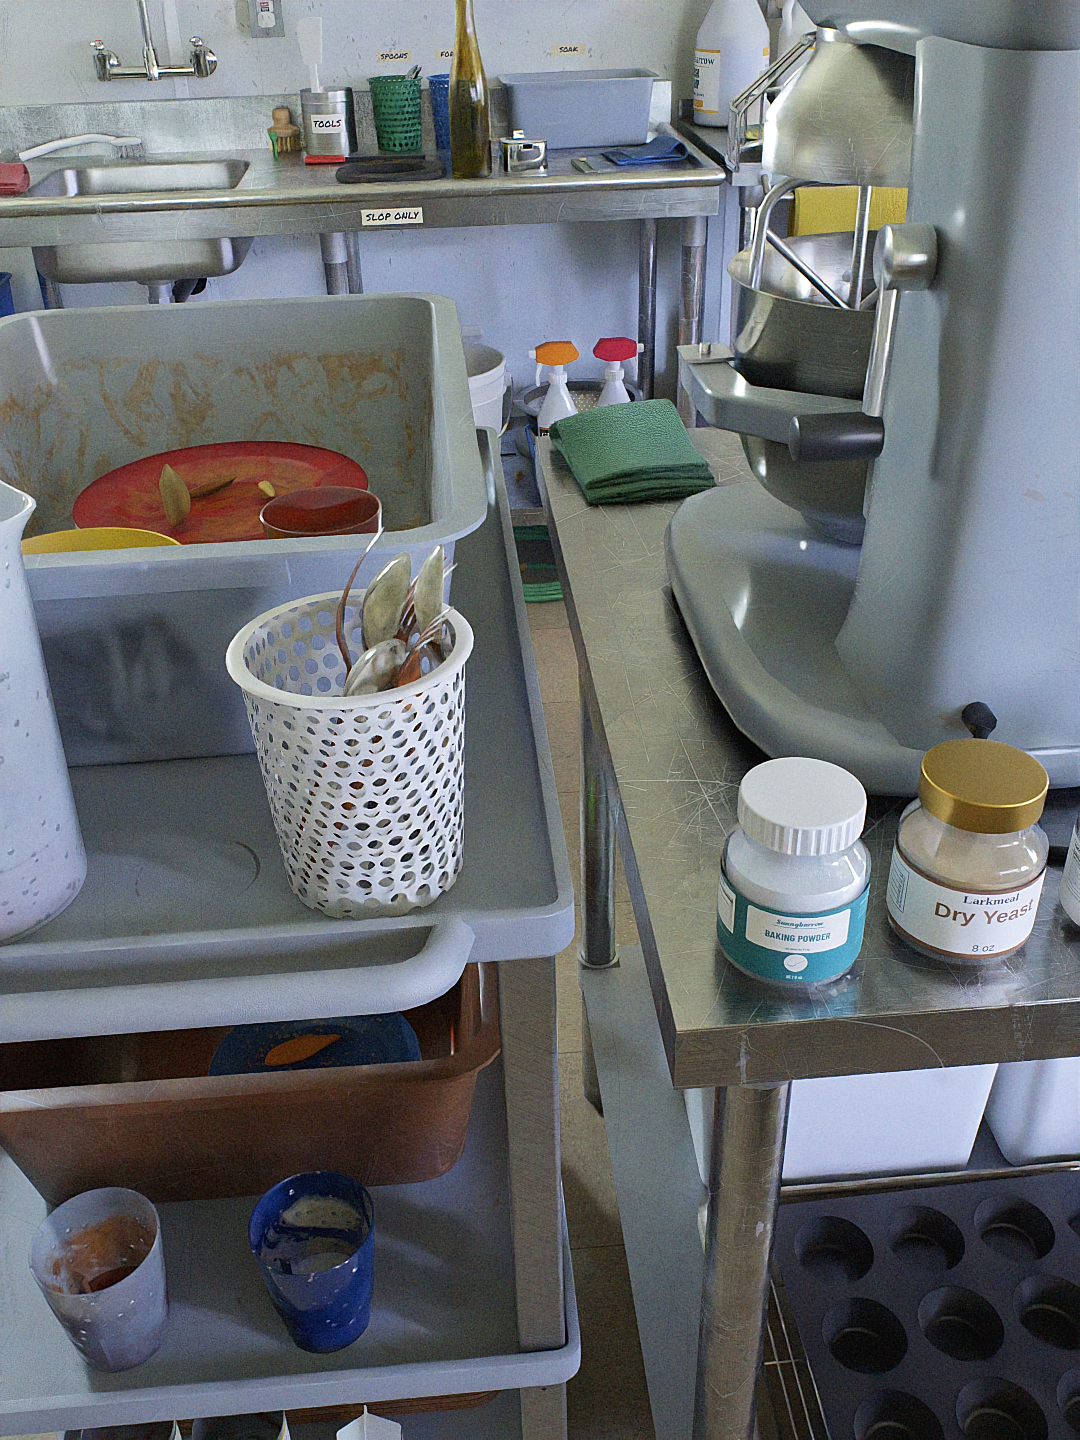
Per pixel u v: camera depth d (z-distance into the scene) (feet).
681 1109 4.497
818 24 2.670
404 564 2.109
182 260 8.176
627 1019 4.865
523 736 2.634
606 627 3.092
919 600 2.291
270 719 2.210
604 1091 4.575
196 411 3.750
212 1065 3.355
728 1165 2.367
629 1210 4.158
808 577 2.947
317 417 3.786
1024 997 2.027
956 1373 3.442
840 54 2.514
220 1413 2.700
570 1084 5.678
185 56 9.215
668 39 9.405
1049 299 1.968
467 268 10.134
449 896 2.221
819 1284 3.673
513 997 2.194
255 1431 3.756
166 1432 3.721
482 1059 2.844
